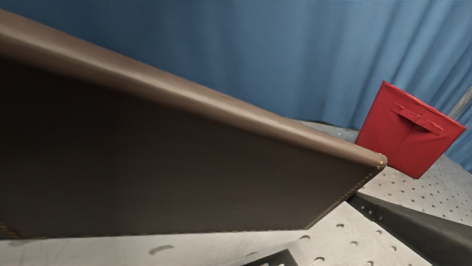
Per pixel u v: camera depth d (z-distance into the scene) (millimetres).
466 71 769
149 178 51
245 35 323
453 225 65
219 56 318
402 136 454
